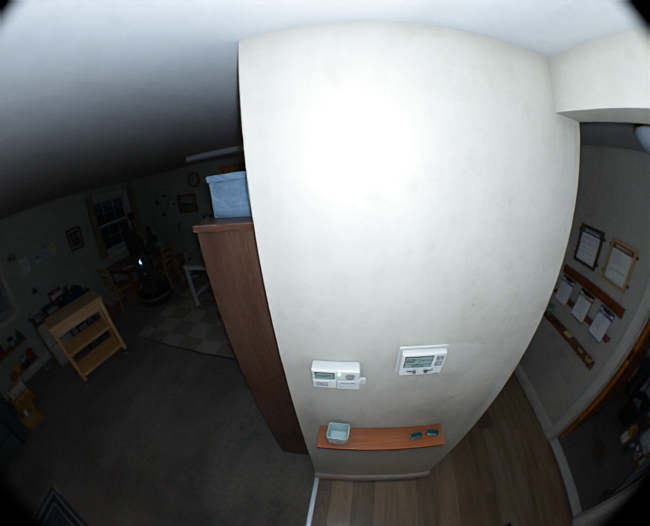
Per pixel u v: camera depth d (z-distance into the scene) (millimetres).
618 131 332
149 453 1113
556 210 353
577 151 287
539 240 388
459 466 1011
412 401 639
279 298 535
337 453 892
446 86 315
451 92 318
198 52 329
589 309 845
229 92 628
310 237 466
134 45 217
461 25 241
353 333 547
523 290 439
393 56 309
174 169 3929
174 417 1532
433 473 1024
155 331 2710
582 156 865
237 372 2145
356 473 1043
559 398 939
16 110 133
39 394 1085
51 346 1557
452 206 400
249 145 409
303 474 1162
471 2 166
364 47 310
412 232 432
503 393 1488
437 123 347
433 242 433
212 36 284
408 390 616
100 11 94
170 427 1421
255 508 875
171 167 3307
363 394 644
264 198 447
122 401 1542
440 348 520
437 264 449
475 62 281
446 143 358
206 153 2274
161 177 4029
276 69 345
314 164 410
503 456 938
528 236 390
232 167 3471
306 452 1294
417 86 326
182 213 4277
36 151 379
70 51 127
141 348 2354
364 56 317
